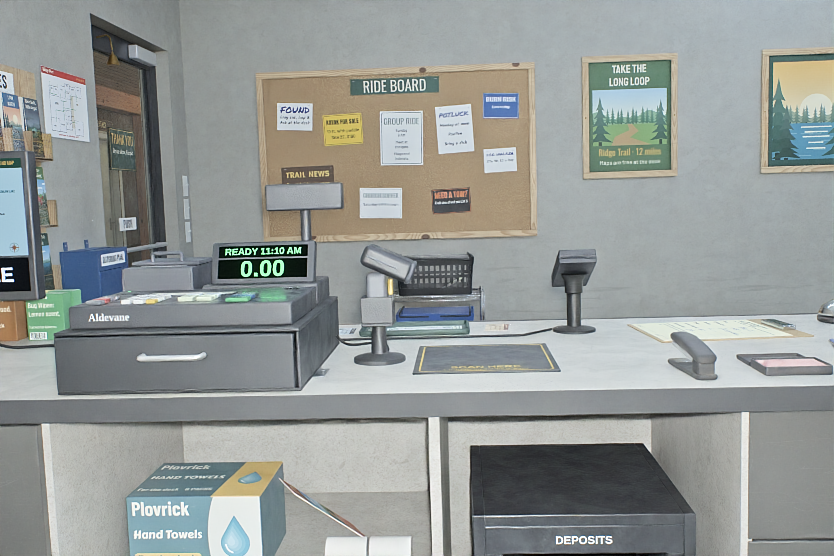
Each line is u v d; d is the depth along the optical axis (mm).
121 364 1323
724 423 1378
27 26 2939
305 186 1663
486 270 4623
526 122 4517
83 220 3337
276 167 4610
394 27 4512
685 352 1387
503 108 4514
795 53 4405
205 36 4568
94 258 3120
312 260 1613
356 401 1295
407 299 4662
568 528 1396
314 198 1665
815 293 4545
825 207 4495
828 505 1297
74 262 3125
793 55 4416
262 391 1331
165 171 4424
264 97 4574
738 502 1317
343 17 4520
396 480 1971
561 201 4563
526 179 4548
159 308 1350
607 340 1692
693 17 4428
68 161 3222
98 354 1324
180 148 4520
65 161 3197
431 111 4536
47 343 1869
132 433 1685
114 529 1588
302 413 1301
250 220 4660
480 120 4528
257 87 4560
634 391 1271
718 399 1266
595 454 1709
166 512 1544
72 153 3257
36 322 1908
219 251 1630
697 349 1334
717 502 1428
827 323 1816
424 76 4519
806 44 4413
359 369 1481
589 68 4476
